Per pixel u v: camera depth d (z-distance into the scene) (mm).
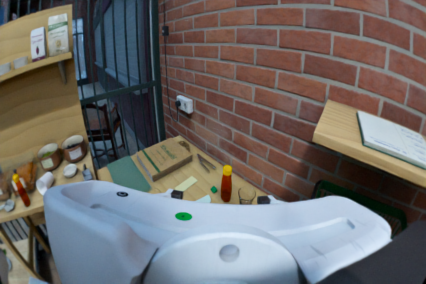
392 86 271
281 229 64
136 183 821
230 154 940
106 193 87
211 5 829
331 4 401
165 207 87
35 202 469
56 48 668
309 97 541
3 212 276
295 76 573
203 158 1021
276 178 716
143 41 1677
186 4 988
